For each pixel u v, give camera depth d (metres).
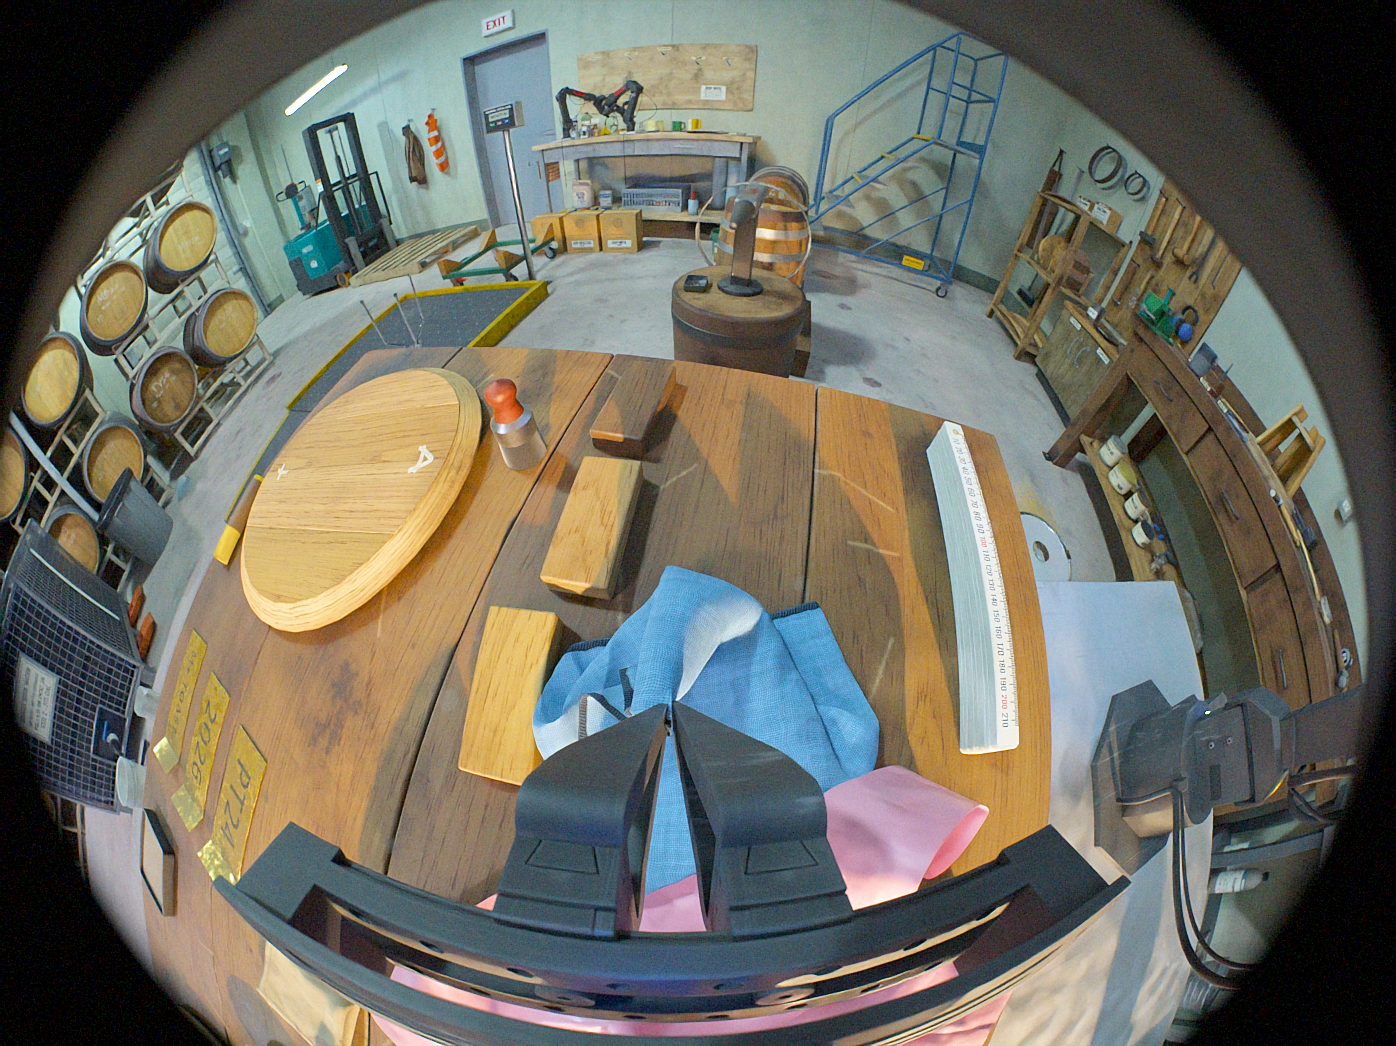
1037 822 0.137
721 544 0.239
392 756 0.156
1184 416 0.632
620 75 1.819
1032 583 0.227
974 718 0.167
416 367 0.349
